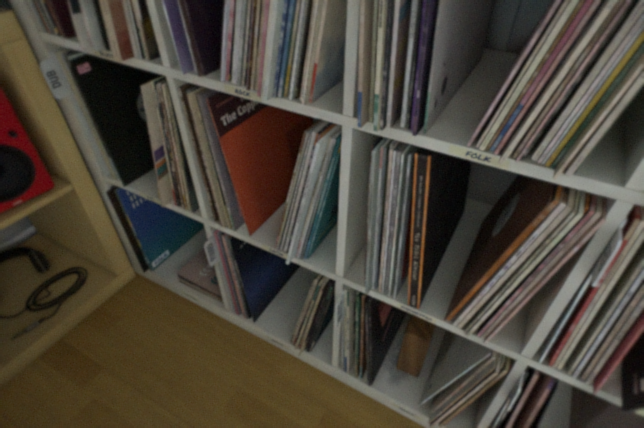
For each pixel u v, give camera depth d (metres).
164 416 0.994
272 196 0.935
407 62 0.500
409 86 0.519
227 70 0.650
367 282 0.753
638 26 0.377
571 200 0.507
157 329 1.176
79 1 0.714
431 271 0.770
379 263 0.747
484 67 0.722
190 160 0.833
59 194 1.013
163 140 0.841
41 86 0.896
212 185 0.838
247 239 0.898
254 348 1.132
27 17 0.818
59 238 1.324
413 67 0.499
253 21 0.563
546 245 0.538
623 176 0.473
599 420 0.873
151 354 1.117
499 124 0.482
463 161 0.790
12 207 0.947
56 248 1.347
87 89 0.877
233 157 0.796
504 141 0.490
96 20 0.729
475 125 0.562
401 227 0.654
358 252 0.848
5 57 0.828
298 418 0.992
